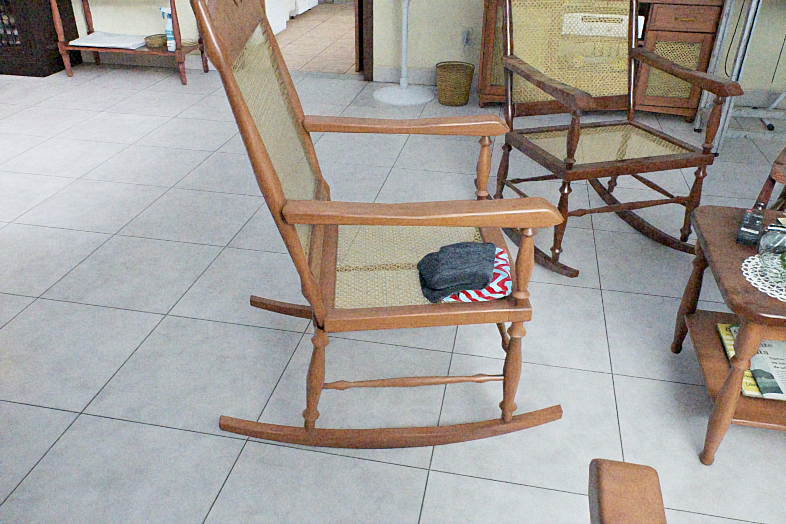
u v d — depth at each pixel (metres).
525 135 2.407
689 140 3.494
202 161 3.147
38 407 1.691
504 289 1.415
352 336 1.970
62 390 1.748
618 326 2.032
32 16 4.194
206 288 2.186
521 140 2.322
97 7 4.532
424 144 3.387
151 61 4.643
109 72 4.516
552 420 1.561
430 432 1.571
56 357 1.866
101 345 1.916
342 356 1.887
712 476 1.526
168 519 1.404
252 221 2.612
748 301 1.340
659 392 1.773
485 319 1.398
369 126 1.698
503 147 2.450
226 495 1.460
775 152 3.356
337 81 4.398
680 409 1.717
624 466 0.732
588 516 1.425
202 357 1.874
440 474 1.520
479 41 4.151
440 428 1.581
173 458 1.550
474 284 1.413
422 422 1.663
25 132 3.461
